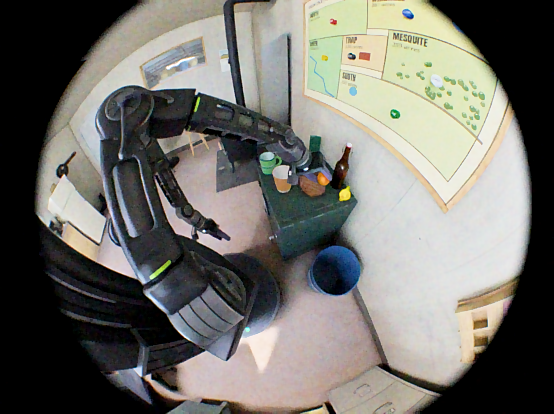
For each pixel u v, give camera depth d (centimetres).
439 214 25.6
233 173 174.4
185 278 12.3
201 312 12.2
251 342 70.3
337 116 60.8
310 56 51.3
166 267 11.1
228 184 162.9
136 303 17.8
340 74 42.4
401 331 37.8
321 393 36.2
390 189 45.5
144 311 17.7
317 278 99.9
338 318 79.7
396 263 47.4
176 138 205.7
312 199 69.3
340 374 47.3
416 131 25.7
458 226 18.5
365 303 75.6
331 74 47.1
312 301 90.1
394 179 42.2
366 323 73.1
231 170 178.2
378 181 50.9
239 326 26.1
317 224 71.1
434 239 28.0
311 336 73.0
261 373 52.6
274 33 67.1
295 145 34.8
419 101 19.8
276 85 111.4
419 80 15.6
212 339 12.2
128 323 9.1
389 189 46.0
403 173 37.4
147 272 9.3
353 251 83.7
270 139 28.1
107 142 6.1
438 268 25.3
